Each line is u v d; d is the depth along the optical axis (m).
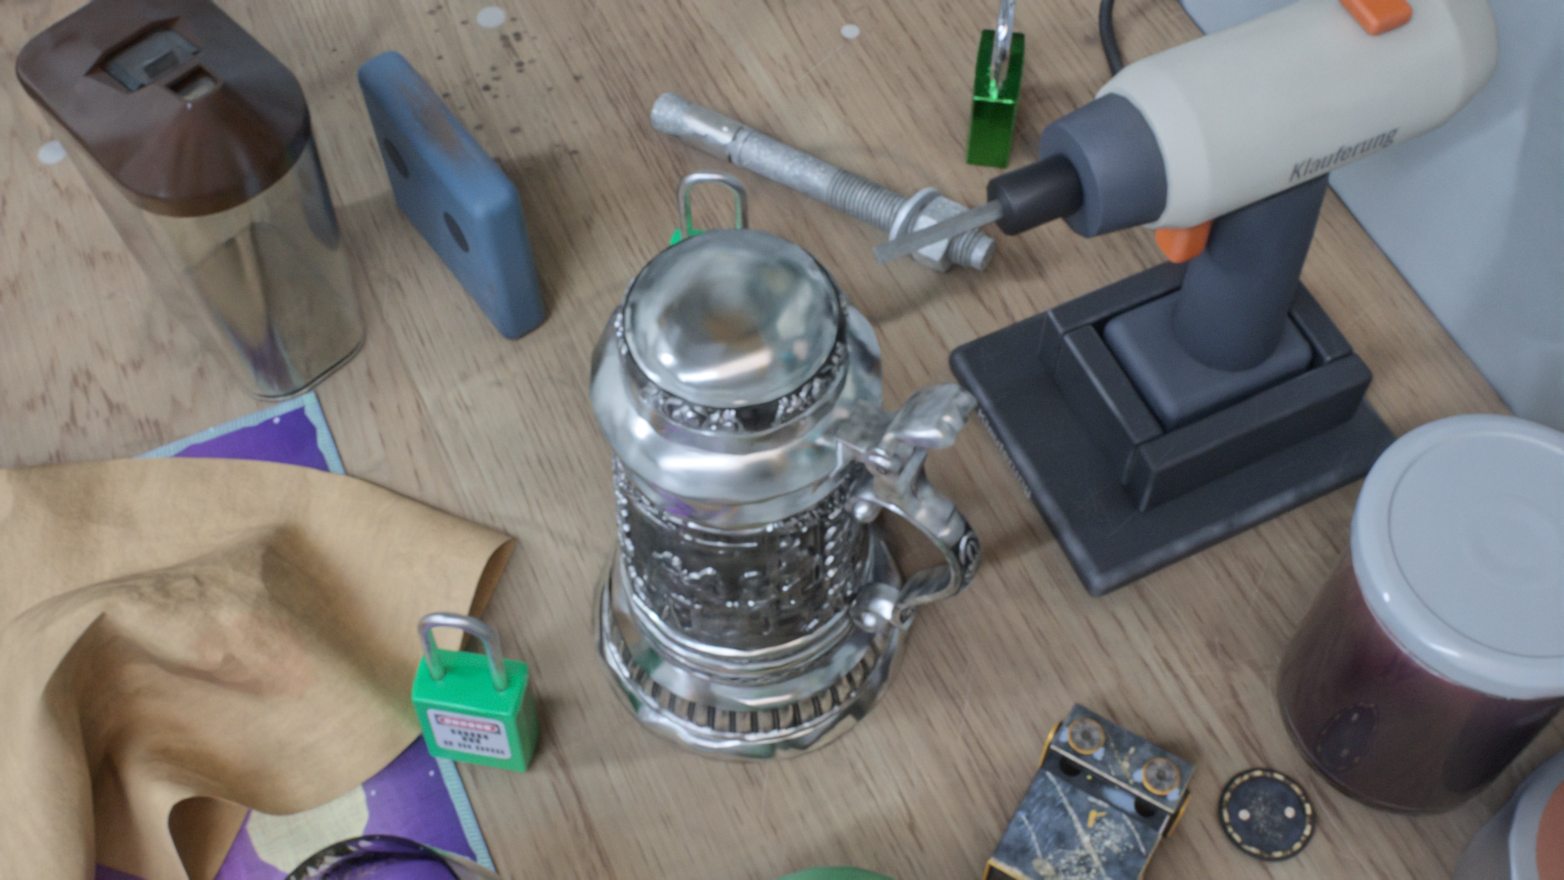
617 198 0.695
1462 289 0.639
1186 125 0.458
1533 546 0.470
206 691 0.565
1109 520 0.594
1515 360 0.625
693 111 0.695
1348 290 0.664
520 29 0.746
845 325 0.448
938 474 0.624
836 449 0.452
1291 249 0.526
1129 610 0.593
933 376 0.646
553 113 0.720
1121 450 0.589
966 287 0.668
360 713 0.557
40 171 0.709
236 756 0.563
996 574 0.602
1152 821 0.512
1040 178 0.465
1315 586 0.597
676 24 0.745
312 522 0.615
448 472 0.628
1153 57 0.475
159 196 0.530
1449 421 0.492
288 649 0.549
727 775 0.565
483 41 0.742
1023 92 0.721
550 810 0.559
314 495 0.620
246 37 0.564
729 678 0.544
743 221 0.602
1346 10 0.475
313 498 0.620
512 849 0.553
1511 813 0.496
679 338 0.436
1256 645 0.585
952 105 0.718
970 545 0.474
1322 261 0.671
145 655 0.552
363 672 0.562
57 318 0.668
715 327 0.437
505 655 0.589
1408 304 0.660
